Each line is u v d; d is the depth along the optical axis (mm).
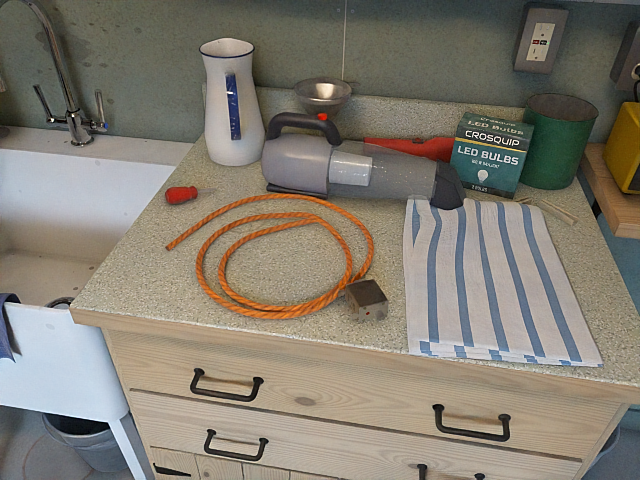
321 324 709
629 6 918
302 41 1051
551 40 925
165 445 972
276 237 862
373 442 849
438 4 968
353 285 729
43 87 1217
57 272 1323
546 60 947
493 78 1034
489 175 957
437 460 851
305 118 889
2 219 1325
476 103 1071
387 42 1025
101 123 1177
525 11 930
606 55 974
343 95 1022
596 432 739
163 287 761
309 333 695
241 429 892
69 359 878
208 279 777
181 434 937
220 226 883
